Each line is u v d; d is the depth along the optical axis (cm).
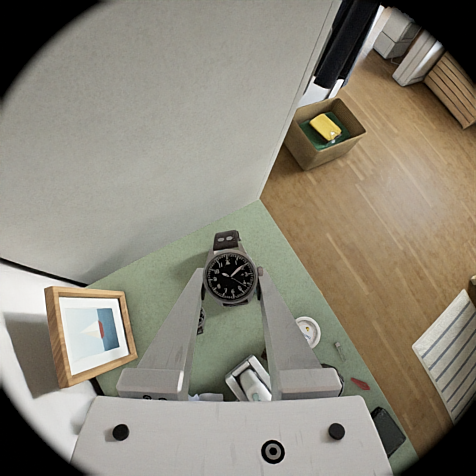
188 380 12.6
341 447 7.8
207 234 52.8
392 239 150.7
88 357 32.9
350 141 143.5
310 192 152.7
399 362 128.6
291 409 9.1
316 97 152.9
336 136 146.1
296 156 155.5
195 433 8.2
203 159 41.4
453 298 144.7
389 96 192.2
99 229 42.6
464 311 142.5
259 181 63.8
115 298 45.0
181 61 23.1
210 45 23.1
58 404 30.6
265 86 33.1
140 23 17.6
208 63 25.0
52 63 16.3
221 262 18.3
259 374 43.7
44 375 31.4
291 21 24.8
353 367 48.5
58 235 37.0
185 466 7.2
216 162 44.4
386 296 139.1
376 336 131.5
